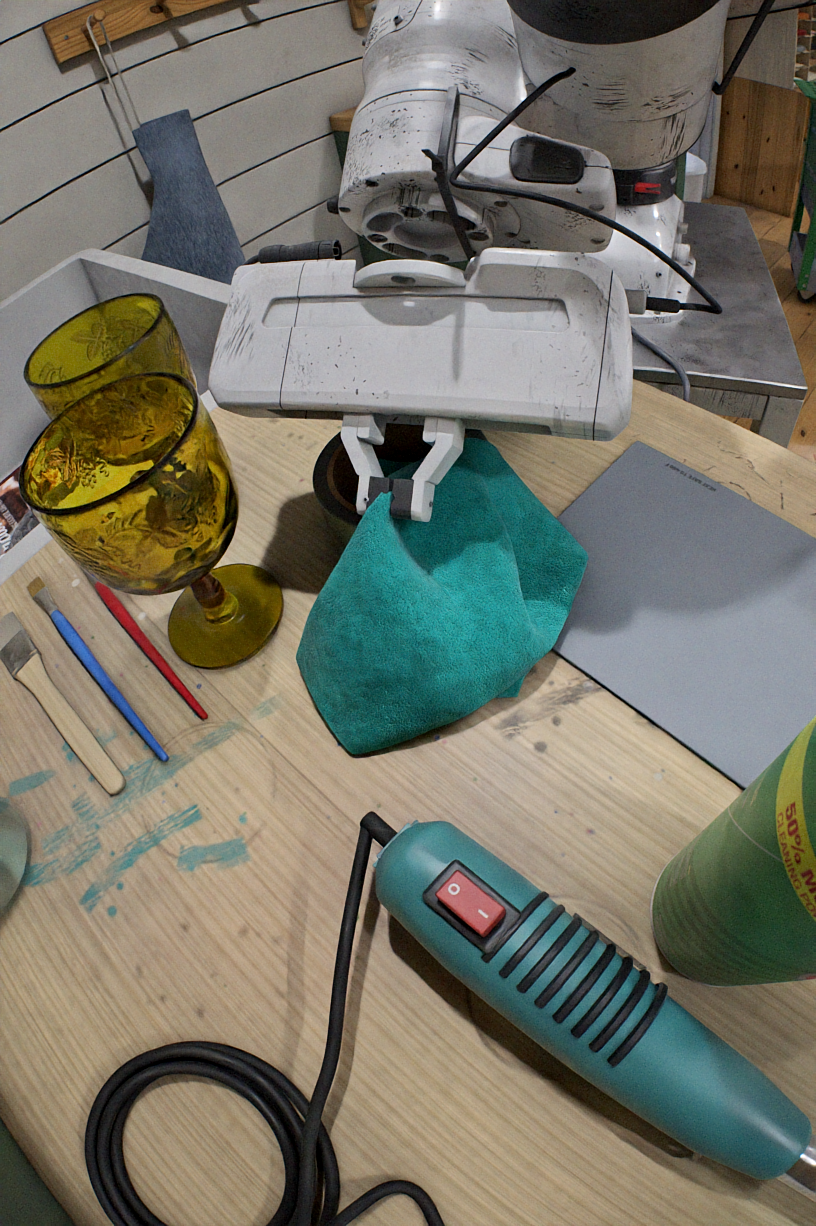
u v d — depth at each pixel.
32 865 0.301
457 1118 0.212
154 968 0.264
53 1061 0.241
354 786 0.301
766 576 0.320
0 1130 0.214
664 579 0.331
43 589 0.403
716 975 0.193
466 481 0.312
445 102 0.223
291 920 0.269
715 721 0.283
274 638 0.355
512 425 0.283
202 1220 0.195
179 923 0.275
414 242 0.287
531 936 0.199
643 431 0.398
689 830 0.261
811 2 0.324
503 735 0.302
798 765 0.117
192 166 0.874
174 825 0.302
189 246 0.965
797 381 0.539
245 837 0.294
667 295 0.628
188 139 0.842
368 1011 0.242
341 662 0.298
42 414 0.894
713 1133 0.154
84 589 0.404
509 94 0.234
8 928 0.282
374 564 0.282
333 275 0.270
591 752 0.290
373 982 0.249
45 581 0.416
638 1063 0.171
